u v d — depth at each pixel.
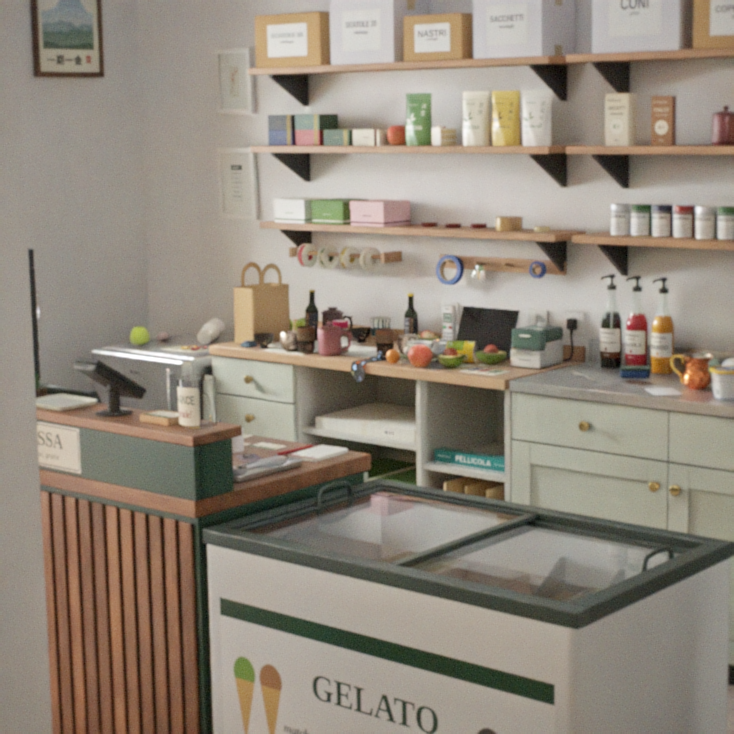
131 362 6.279
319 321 6.391
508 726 3.065
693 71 5.184
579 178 5.522
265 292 6.118
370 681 3.287
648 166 5.339
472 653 3.100
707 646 3.337
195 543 3.597
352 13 5.789
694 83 5.188
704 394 4.901
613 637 3.032
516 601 3.013
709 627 3.336
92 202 6.770
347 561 3.288
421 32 5.597
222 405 6.136
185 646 3.654
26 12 6.419
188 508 3.585
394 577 3.207
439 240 5.957
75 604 3.902
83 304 6.783
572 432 5.093
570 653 2.949
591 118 5.458
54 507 3.906
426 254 6.007
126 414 3.805
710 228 5.083
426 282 6.025
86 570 3.856
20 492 0.525
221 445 3.616
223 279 6.738
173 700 3.708
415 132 5.761
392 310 6.152
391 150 5.740
